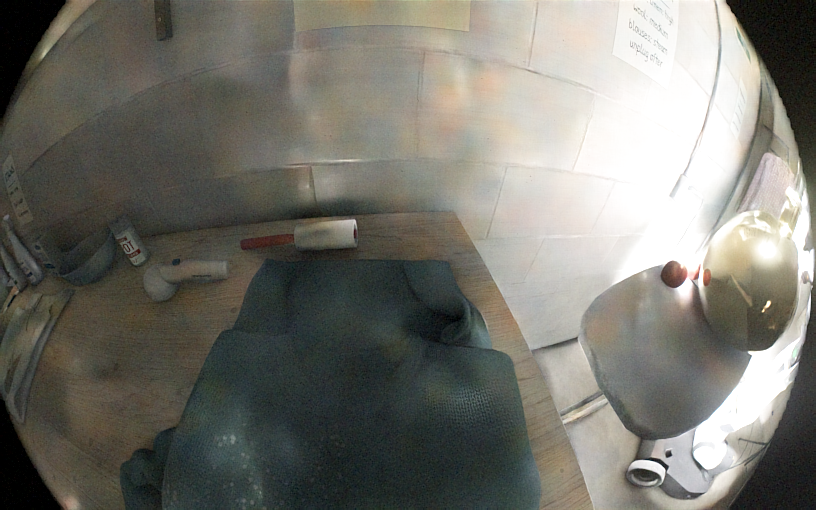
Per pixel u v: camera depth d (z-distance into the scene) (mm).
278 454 145
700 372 202
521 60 327
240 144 369
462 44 309
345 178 452
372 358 238
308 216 494
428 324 280
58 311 216
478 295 348
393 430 151
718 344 229
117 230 295
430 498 105
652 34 240
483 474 110
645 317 304
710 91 290
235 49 261
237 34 246
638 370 235
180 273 296
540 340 1141
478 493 102
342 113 370
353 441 146
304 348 248
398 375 212
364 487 115
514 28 288
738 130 353
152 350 236
